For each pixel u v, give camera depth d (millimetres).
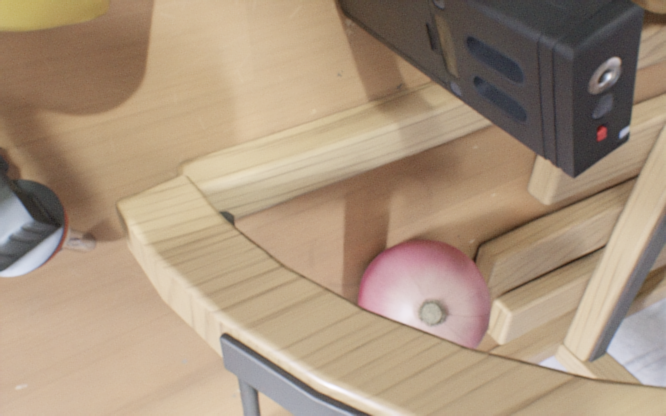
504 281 409
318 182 257
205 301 185
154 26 205
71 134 213
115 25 199
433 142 280
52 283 248
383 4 196
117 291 267
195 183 229
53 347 269
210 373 340
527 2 142
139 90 216
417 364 167
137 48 206
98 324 274
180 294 196
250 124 249
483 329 329
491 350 525
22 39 188
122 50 204
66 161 218
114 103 214
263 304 183
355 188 308
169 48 212
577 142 150
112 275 261
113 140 222
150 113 223
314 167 250
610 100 146
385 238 348
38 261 196
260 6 220
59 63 197
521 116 166
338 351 171
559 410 158
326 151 249
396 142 267
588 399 161
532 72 144
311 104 259
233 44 223
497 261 390
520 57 145
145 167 236
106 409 312
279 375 170
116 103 214
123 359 296
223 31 218
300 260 320
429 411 157
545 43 134
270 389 178
